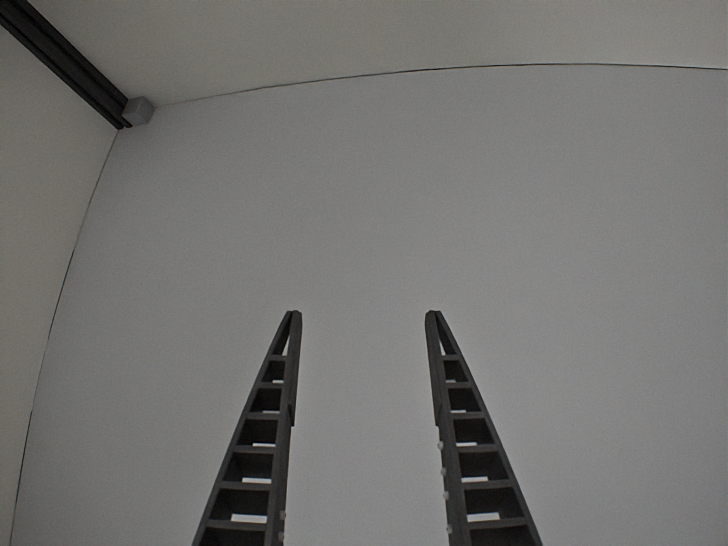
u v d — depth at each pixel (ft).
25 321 2.310
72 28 2.193
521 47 2.013
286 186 2.265
